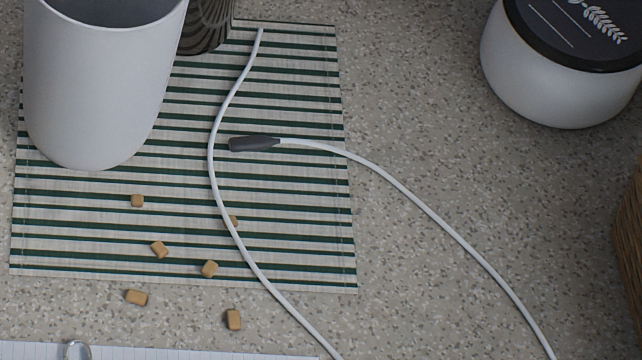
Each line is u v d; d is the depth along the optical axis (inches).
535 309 41.41
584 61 42.87
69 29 38.16
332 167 43.38
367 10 46.94
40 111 41.15
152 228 41.61
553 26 43.49
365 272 41.53
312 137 43.91
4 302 39.89
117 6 43.47
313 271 41.34
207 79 44.73
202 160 43.06
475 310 41.20
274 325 40.31
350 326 40.53
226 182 42.72
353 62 45.71
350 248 41.88
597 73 42.85
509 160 44.20
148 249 41.21
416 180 43.46
